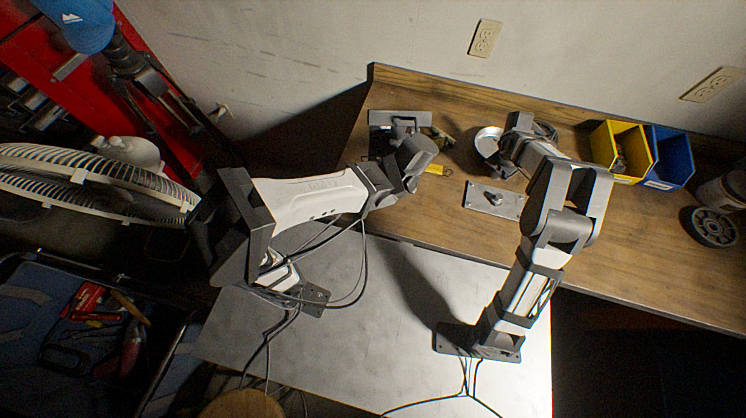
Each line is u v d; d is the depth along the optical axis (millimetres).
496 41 829
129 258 1647
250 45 1112
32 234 1698
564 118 965
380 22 880
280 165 1951
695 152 935
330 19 919
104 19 811
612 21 707
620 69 799
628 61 776
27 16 880
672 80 786
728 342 1049
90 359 1210
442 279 710
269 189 327
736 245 801
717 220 810
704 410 1190
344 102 1240
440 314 674
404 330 656
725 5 624
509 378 619
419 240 788
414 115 511
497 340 524
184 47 1229
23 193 689
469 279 711
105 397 1109
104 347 1222
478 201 836
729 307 726
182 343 982
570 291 1384
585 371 1445
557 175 401
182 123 1143
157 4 1069
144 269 1621
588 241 408
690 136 891
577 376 1435
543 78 886
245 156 1978
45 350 1221
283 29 1004
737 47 682
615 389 1414
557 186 402
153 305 1310
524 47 821
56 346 1214
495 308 522
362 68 1052
